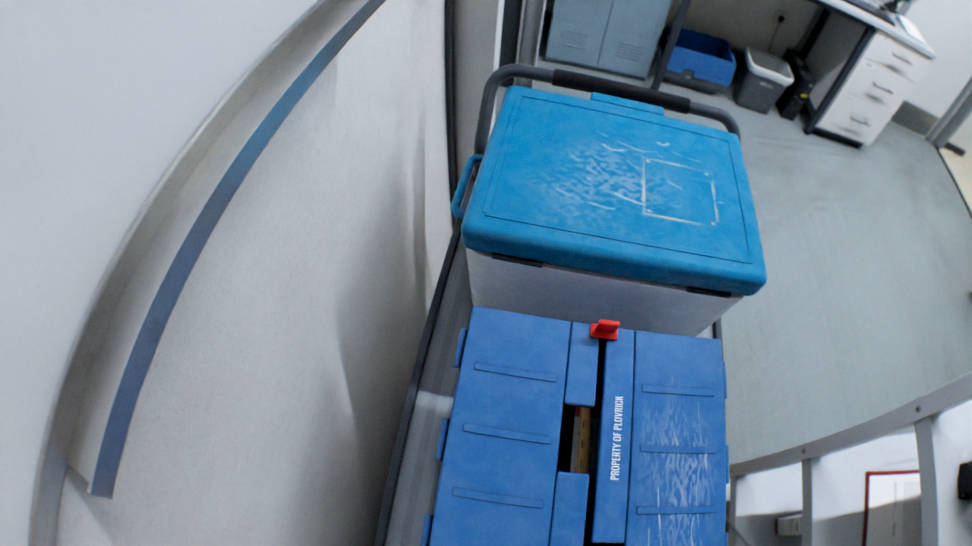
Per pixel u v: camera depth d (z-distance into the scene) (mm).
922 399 430
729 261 507
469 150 1108
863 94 2171
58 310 112
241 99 260
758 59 2445
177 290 175
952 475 353
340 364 576
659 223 525
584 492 358
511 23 1953
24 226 89
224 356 293
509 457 369
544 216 504
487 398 402
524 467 365
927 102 2686
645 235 511
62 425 98
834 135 2526
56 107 101
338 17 349
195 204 209
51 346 103
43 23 78
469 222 483
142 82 161
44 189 101
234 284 307
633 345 461
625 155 588
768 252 1861
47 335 101
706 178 588
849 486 601
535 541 322
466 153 1118
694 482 374
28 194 90
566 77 742
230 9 222
